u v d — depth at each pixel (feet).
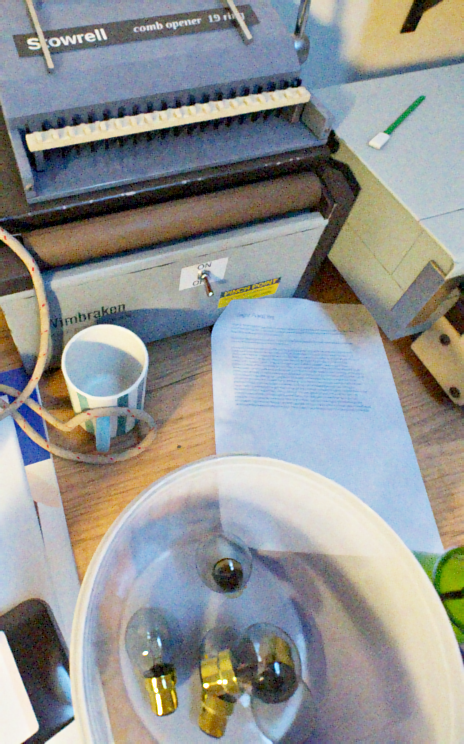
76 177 1.391
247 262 1.576
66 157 1.444
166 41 1.495
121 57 1.449
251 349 1.823
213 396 1.707
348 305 1.952
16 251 1.284
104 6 1.542
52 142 1.324
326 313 1.927
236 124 1.557
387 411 1.681
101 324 1.594
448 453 1.598
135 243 1.397
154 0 1.575
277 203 1.466
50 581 1.359
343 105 1.715
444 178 1.485
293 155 1.498
